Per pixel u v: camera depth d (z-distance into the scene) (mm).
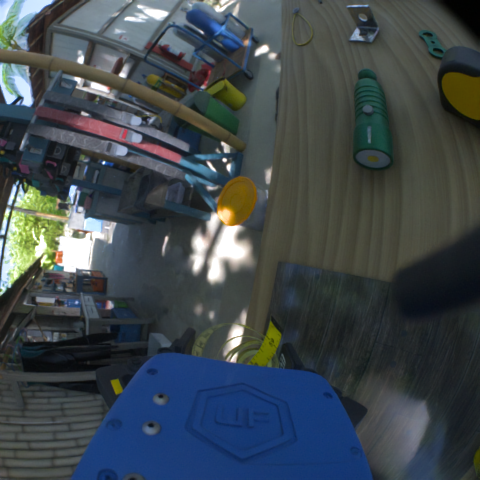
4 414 699
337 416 58
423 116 99
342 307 171
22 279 2838
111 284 4104
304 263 211
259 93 1346
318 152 203
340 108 176
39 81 1775
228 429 53
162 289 2163
